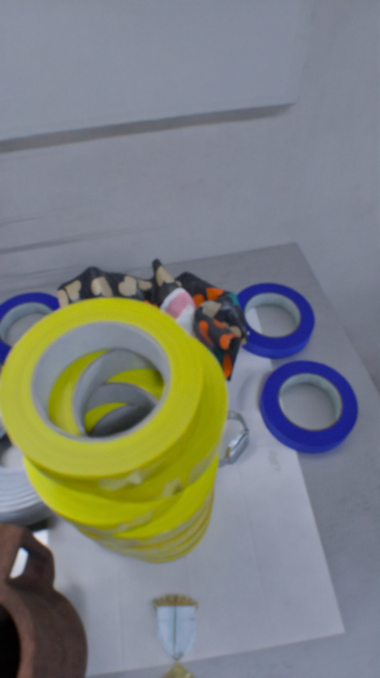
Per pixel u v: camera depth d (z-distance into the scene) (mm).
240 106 526
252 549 483
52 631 329
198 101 508
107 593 457
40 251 649
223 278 711
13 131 484
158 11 423
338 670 418
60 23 411
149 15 424
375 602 452
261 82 507
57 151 533
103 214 624
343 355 629
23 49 421
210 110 521
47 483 285
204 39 455
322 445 527
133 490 255
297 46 482
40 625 312
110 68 456
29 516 468
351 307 975
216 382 294
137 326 282
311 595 456
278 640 433
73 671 345
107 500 279
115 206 618
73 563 473
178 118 537
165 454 241
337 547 484
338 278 878
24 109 468
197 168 601
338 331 653
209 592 458
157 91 488
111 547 374
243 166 615
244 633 437
